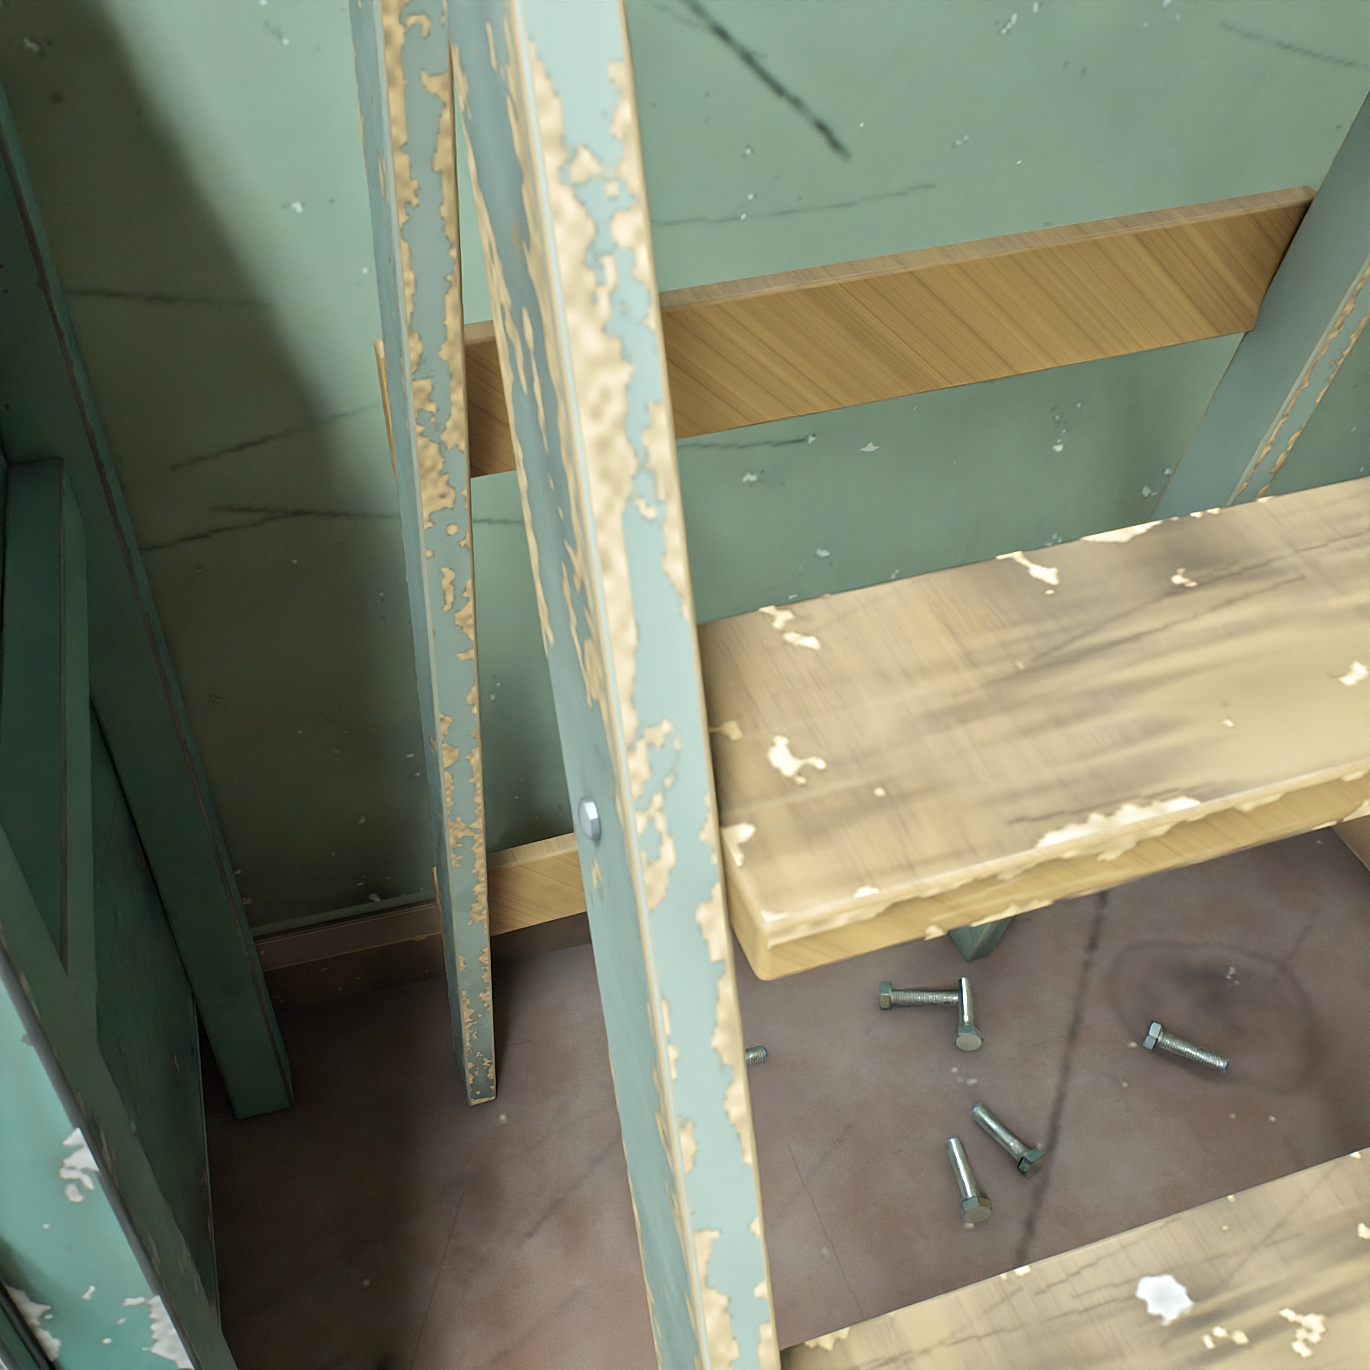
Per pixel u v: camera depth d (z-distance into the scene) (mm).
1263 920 1204
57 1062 390
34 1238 432
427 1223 1016
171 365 799
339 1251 1002
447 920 869
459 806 736
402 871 1097
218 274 774
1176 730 360
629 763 315
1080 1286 503
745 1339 383
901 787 347
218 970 963
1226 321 682
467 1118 1073
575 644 328
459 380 509
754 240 845
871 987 1156
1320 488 432
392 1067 1103
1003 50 812
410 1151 1054
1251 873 1238
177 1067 854
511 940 1156
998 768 351
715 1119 355
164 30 693
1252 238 656
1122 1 813
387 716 998
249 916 1084
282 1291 982
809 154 821
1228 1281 504
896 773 349
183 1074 873
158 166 731
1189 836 348
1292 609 392
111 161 724
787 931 320
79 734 603
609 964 380
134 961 784
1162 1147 1059
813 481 968
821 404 638
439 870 842
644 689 310
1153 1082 1097
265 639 930
